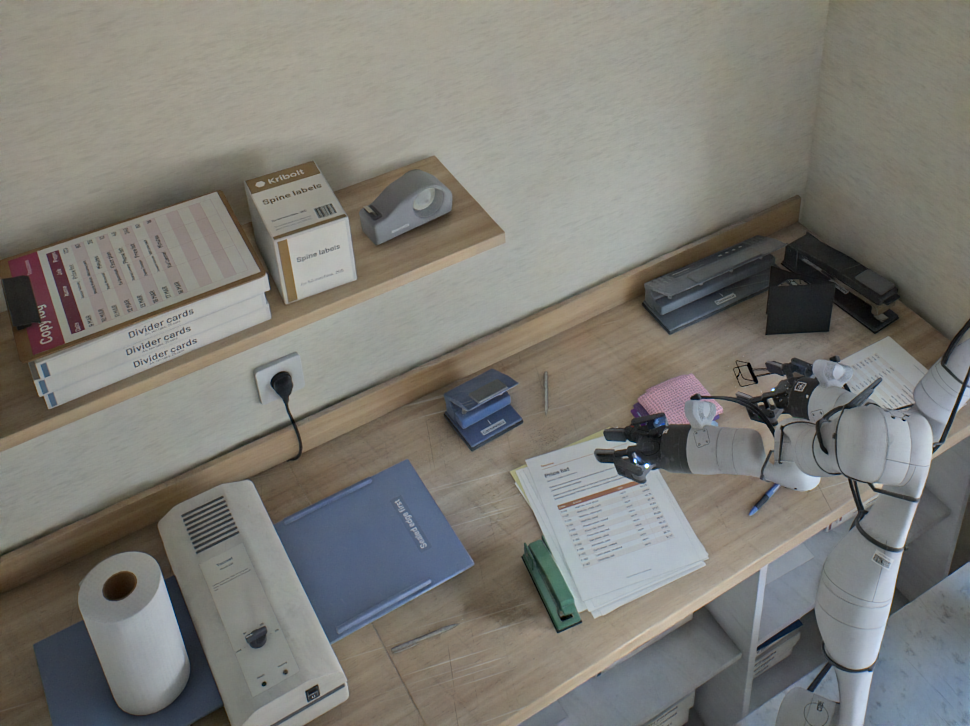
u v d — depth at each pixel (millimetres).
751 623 2103
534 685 1724
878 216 2468
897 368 2260
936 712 1826
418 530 1903
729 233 2524
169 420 1929
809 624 2623
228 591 1744
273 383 1995
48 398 1483
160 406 1905
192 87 1677
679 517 1967
